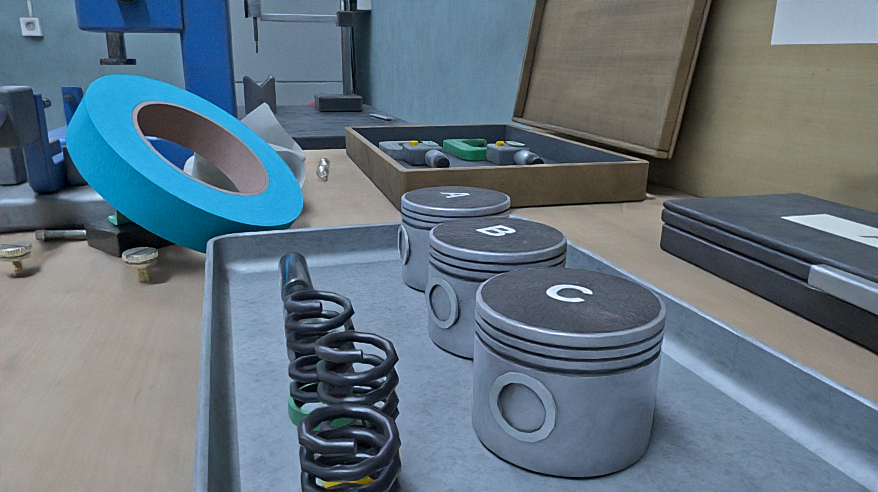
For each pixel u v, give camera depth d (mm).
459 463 167
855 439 166
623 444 161
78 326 256
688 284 313
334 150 753
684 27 465
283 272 277
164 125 369
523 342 155
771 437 180
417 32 1509
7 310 271
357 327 252
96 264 333
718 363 213
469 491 156
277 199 359
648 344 156
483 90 1094
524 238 227
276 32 2006
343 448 108
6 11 2726
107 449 176
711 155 496
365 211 455
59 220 395
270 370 216
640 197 494
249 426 183
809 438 177
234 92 606
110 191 296
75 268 327
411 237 287
